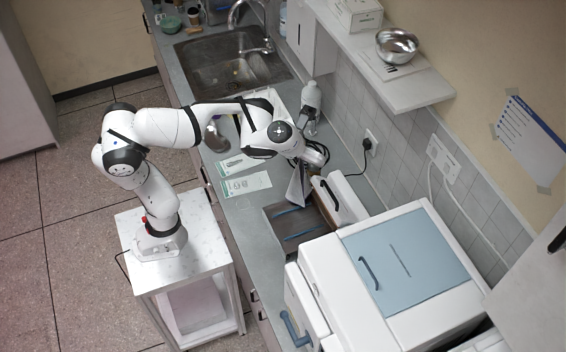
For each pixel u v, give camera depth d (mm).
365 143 1820
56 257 2698
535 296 722
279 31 2218
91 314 2487
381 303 1238
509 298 791
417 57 1325
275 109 2225
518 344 800
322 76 2102
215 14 2584
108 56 3451
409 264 1312
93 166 3140
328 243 1350
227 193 1922
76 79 3476
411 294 1254
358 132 1931
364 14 1362
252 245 1776
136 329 2446
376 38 1293
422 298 1247
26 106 2839
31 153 3204
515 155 1111
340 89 1964
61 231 2812
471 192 1322
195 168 3002
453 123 1318
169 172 3120
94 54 3385
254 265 1724
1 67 2567
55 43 3177
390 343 1168
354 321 1205
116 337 2413
